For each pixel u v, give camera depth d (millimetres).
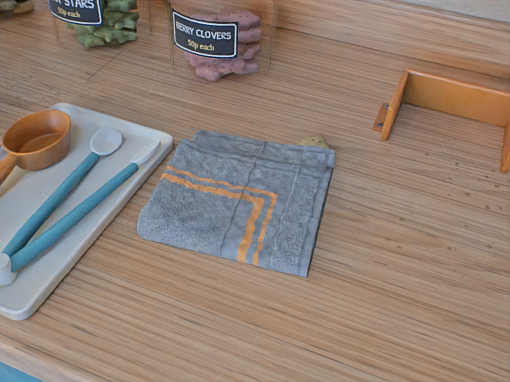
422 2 702
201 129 603
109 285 445
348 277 462
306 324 426
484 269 474
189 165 532
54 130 570
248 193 508
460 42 700
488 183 558
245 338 415
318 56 732
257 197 505
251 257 457
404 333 424
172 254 472
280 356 405
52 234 456
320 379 393
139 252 472
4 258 429
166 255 470
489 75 713
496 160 586
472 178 562
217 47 610
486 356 412
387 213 520
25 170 536
